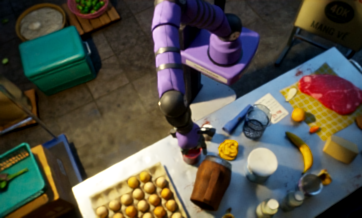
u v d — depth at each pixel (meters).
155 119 2.186
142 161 1.267
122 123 2.184
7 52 2.519
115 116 2.212
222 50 1.296
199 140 0.975
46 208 1.555
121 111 2.227
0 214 1.430
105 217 1.158
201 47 1.431
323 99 1.334
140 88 2.307
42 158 1.620
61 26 2.441
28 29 2.428
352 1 1.740
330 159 1.235
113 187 1.198
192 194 1.110
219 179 1.095
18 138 2.169
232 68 1.371
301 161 1.236
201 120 1.337
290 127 1.304
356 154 1.175
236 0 2.657
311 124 1.304
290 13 2.565
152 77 2.345
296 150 1.258
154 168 1.238
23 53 2.111
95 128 2.177
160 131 2.143
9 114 2.045
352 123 1.297
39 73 2.059
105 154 2.086
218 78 1.408
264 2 2.632
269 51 2.404
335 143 1.199
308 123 1.306
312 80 1.379
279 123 1.314
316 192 1.107
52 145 1.955
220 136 1.300
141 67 2.389
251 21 2.546
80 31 2.507
